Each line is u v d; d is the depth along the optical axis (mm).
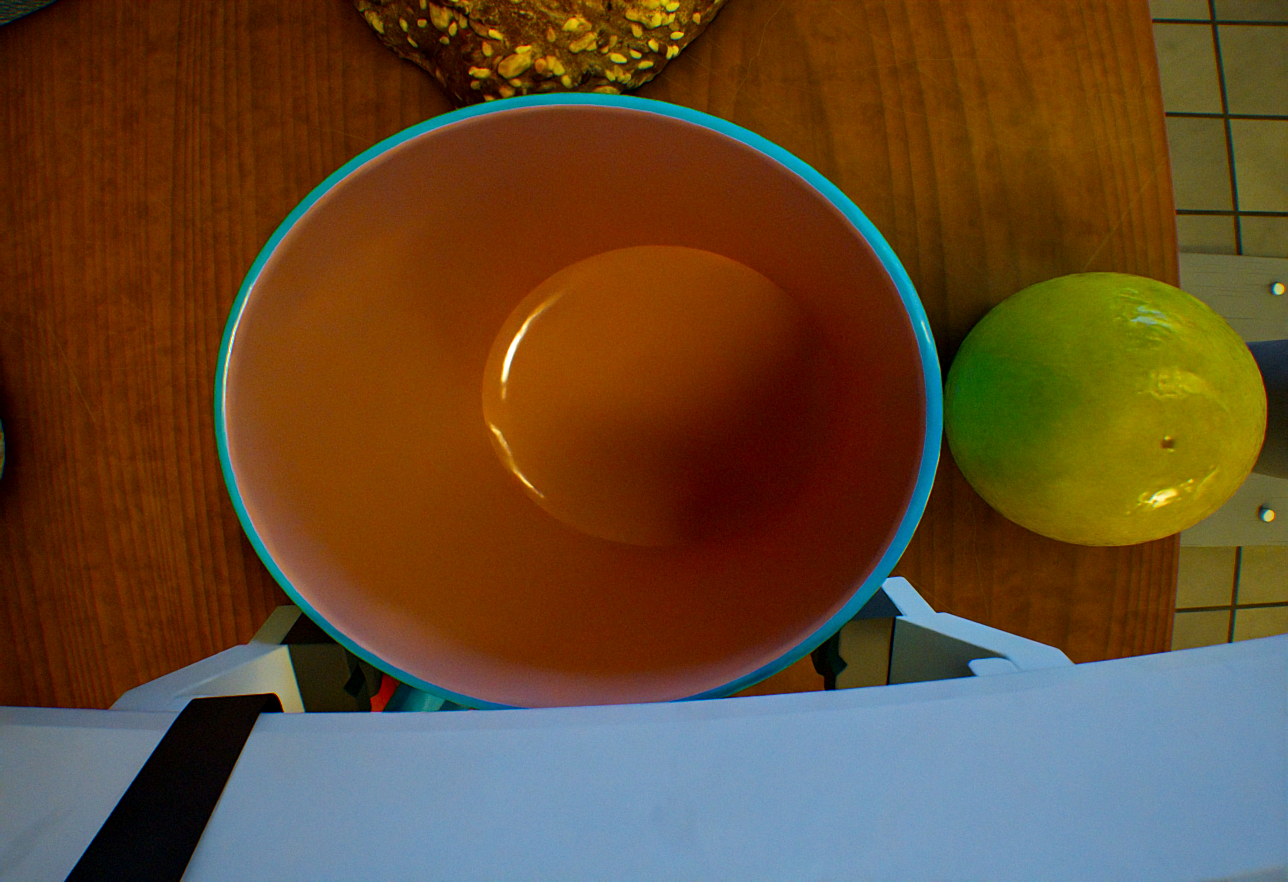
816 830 66
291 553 120
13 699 269
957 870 60
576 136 118
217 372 114
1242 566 1047
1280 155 984
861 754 76
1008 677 89
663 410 222
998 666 103
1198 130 997
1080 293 160
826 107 214
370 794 72
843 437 186
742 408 219
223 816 68
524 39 196
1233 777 67
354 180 110
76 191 246
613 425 224
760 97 216
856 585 106
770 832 66
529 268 202
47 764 74
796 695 89
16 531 261
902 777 72
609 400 223
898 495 109
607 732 82
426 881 61
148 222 243
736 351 218
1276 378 643
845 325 159
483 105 106
